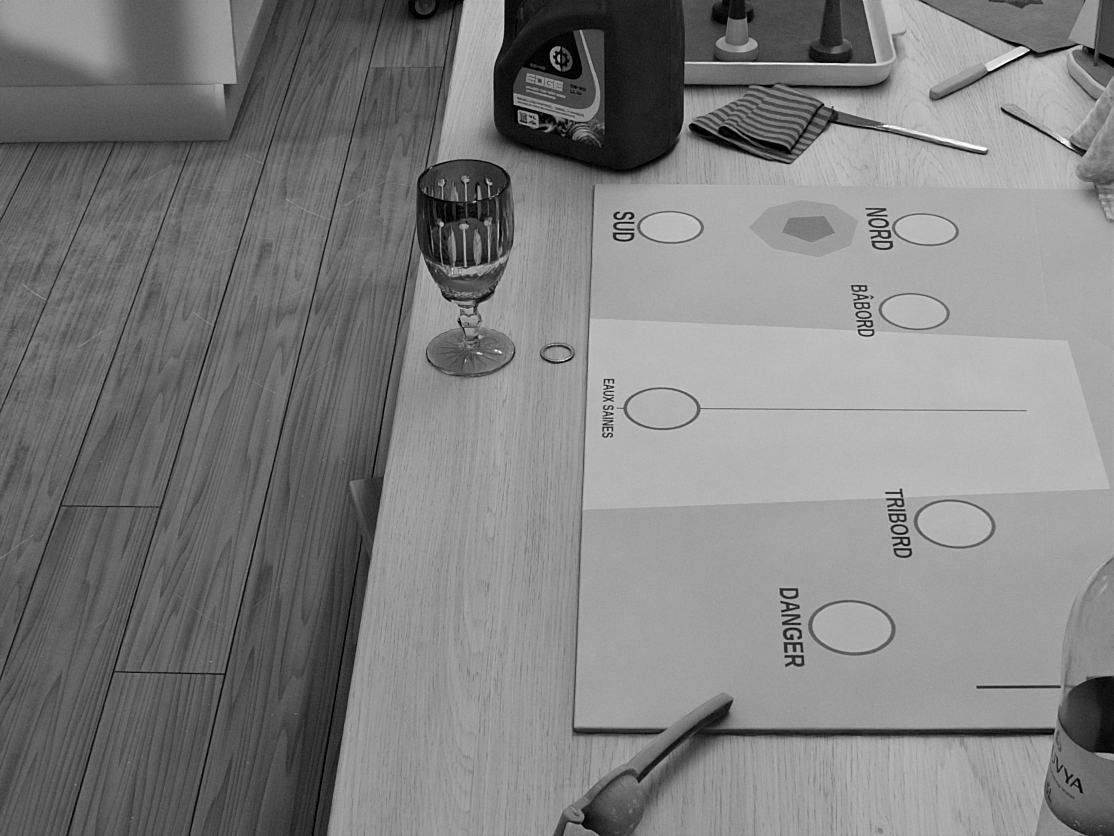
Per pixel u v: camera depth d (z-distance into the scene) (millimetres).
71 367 3447
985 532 1831
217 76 4009
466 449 1950
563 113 2362
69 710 2781
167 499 3155
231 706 2788
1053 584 1772
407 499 1890
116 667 2851
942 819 1562
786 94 2473
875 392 2006
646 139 2354
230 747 2724
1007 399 1994
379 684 1692
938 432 1952
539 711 1665
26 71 4012
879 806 1574
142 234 3794
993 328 2094
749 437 1949
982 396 1998
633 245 2230
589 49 2303
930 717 1643
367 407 3344
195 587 2988
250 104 4205
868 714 1647
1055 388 2008
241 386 3396
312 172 3971
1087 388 2007
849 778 1599
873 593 1767
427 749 1631
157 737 2740
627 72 2297
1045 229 2252
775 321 2108
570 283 2182
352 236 3776
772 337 2085
